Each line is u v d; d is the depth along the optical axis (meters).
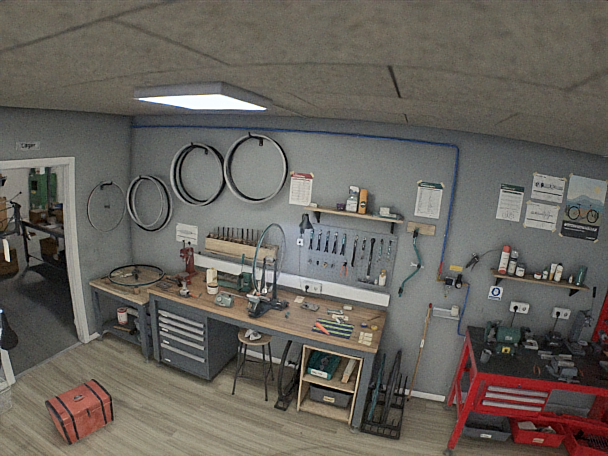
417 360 3.038
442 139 2.709
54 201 8.393
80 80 1.427
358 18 0.677
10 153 2.346
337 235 3.137
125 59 1.091
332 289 3.208
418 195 2.857
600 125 1.227
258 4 0.638
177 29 0.797
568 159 2.371
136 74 1.387
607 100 0.855
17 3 0.546
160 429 2.450
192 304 2.950
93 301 3.456
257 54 1.050
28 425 2.131
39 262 5.454
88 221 3.350
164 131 3.588
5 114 2.232
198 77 1.469
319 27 0.761
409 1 0.552
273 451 2.404
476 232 2.746
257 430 2.618
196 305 2.937
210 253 3.655
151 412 2.623
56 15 0.614
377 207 2.992
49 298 4.249
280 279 3.368
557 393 2.682
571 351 2.334
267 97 2.025
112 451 2.106
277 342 3.582
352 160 2.990
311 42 0.887
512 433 2.528
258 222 3.397
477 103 1.420
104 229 3.589
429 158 2.773
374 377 3.289
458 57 0.834
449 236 2.829
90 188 3.314
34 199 7.985
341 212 2.901
